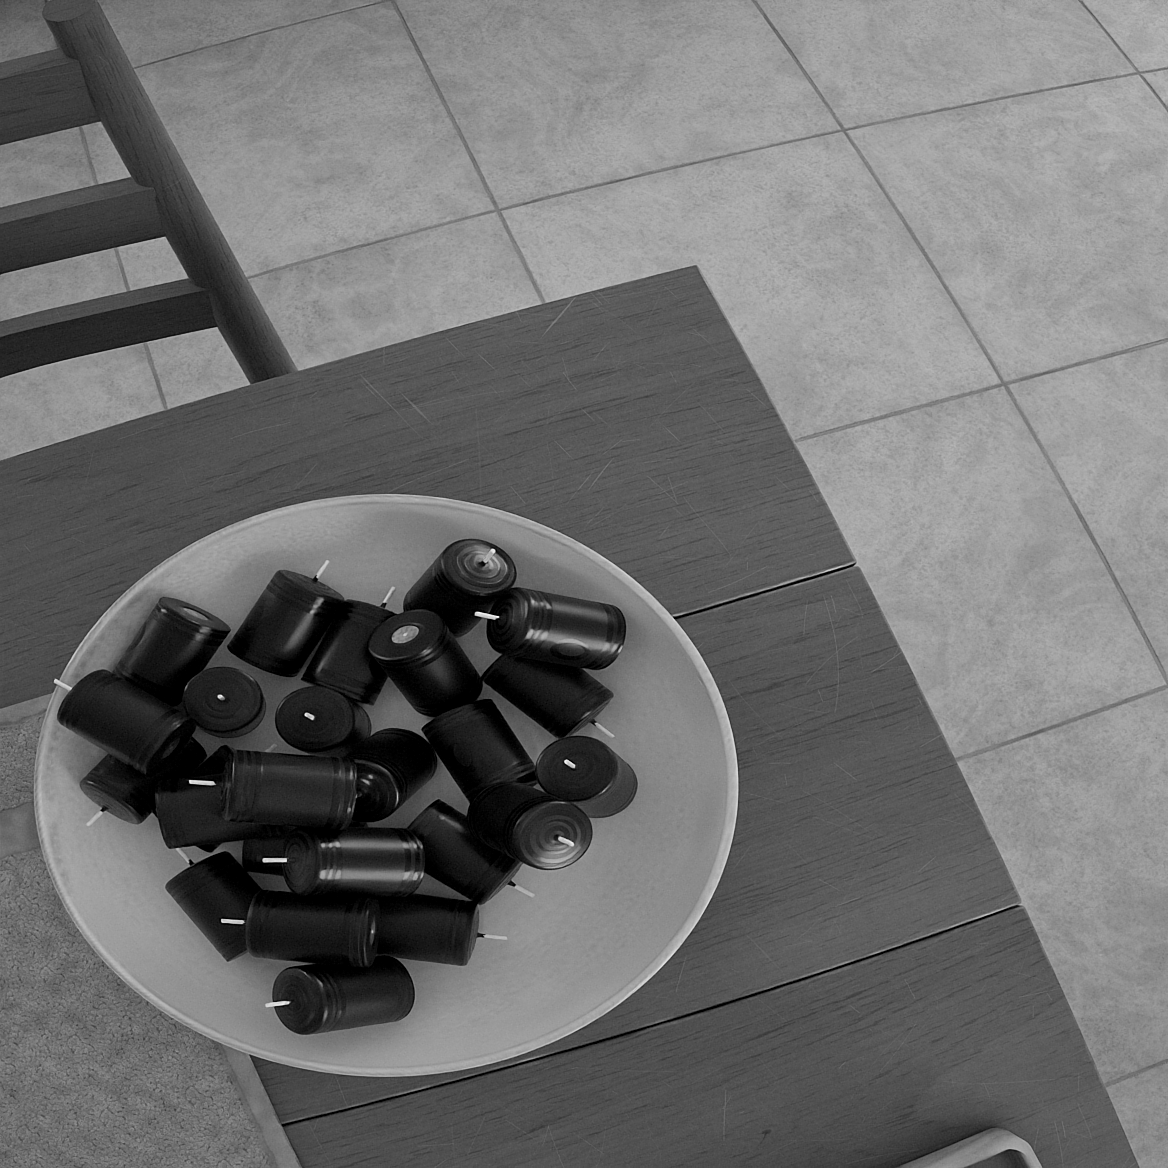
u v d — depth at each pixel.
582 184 1.567
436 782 0.607
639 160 1.578
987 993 0.585
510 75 1.620
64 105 0.638
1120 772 1.354
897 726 0.624
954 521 1.438
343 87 1.616
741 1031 0.581
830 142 1.588
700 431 0.668
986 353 1.501
